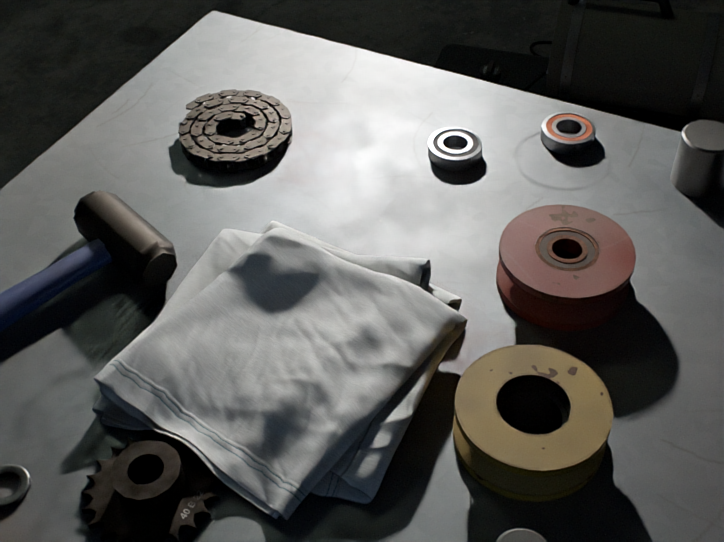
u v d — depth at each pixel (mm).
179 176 919
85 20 2765
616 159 921
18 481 684
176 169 927
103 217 815
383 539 645
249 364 728
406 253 837
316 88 1016
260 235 816
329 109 989
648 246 836
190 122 955
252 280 775
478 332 771
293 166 925
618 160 920
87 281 823
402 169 918
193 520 652
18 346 773
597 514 654
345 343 726
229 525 655
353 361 716
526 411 715
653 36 1955
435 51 2606
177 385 708
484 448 647
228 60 1058
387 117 977
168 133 967
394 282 760
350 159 931
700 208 869
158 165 932
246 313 763
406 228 860
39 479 684
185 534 651
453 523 652
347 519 656
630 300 792
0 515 665
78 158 942
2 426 718
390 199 888
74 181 918
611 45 1971
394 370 700
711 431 699
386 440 671
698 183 867
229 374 723
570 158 924
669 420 707
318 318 756
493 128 960
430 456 690
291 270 776
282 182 909
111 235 806
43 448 703
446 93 1004
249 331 752
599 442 648
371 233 856
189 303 759
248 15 2762
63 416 723
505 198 885
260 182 910
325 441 668
